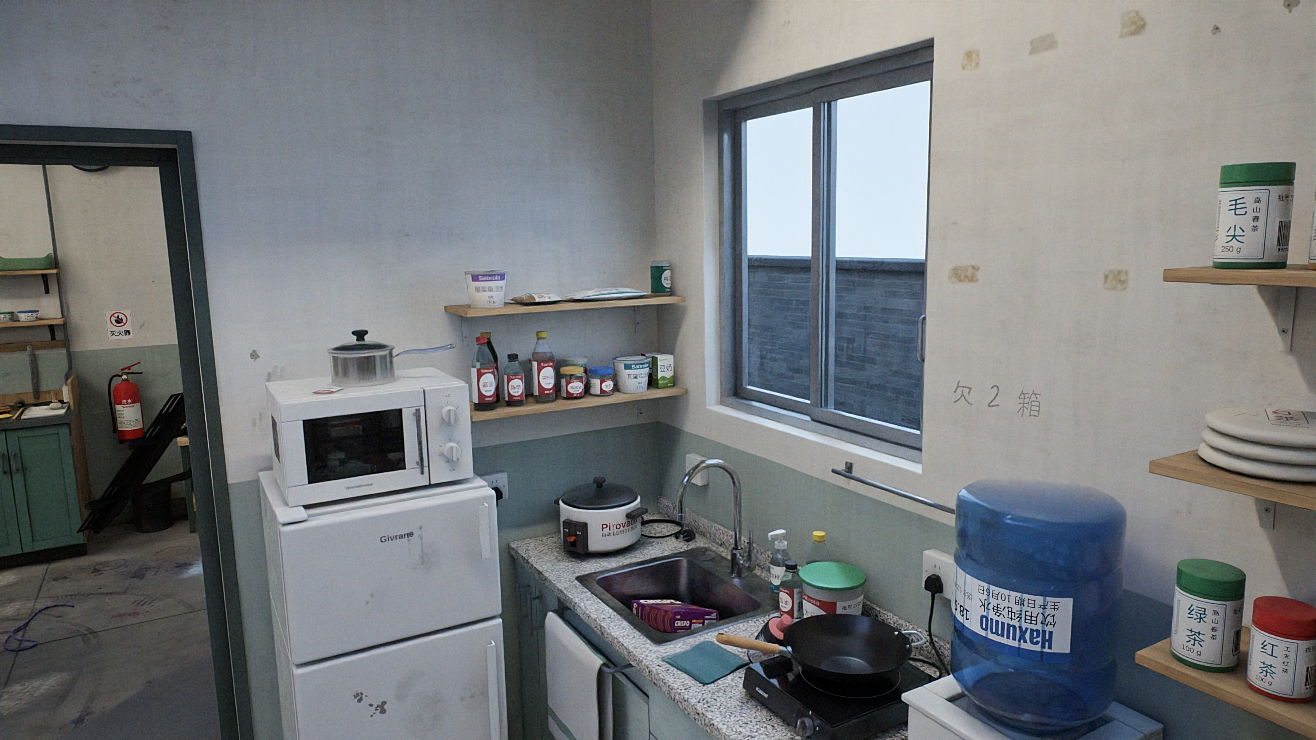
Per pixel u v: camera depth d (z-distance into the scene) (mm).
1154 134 1417
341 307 2409
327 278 2381
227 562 2333
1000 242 1699
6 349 5079
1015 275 1676
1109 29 1466
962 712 1510
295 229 2324
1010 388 1711
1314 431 1113
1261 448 1135
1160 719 1505
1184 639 1246
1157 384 1453
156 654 3763
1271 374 1300
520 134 2606
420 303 2519
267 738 2457
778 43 2233
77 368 5286
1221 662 1222
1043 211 1609
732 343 2699
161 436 2649
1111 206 1493
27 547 4774
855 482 2137
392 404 2048
